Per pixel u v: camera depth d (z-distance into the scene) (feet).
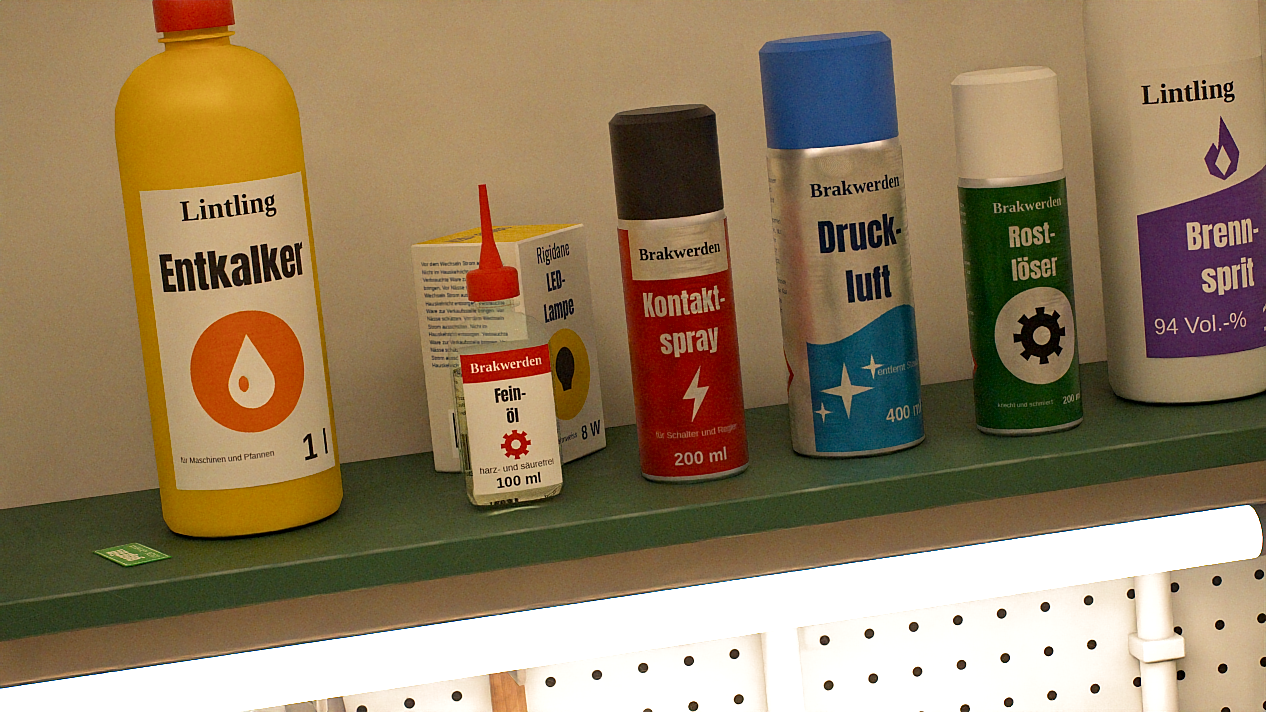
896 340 4.413
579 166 4.902
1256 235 4.555
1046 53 5.050
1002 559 4.580
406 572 4.129
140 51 4.720
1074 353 4.482
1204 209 4.512
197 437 4.248
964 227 4.471
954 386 4.966
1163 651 4.989
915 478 4.272
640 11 4.887
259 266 4.216
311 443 4.297
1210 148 4.498
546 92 4.872
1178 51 4.473
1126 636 5.058
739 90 4.942
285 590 4.095
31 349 4.750
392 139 4.828
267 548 4.194
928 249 5.054
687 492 4.297
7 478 4.771
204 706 4.337
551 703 4.852
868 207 4.363
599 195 4.916
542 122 4.878
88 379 4.776
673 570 4.410
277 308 4.239
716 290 4.330
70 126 4.713
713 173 4.320
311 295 4.302
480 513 4.293
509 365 4.261
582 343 4.648
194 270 4.200
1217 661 5.102
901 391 4.427
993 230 4.419
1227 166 4.510
